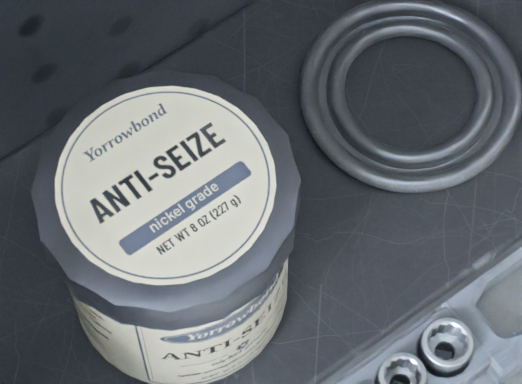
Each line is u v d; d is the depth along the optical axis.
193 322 0.345
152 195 0.345
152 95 0.356
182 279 0.336
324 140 0.426
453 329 0.826
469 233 0.420
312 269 0.415
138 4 0.411
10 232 0.419
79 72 0.420
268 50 0.445
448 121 0.435
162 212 0.343
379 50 0.445
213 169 0.348
